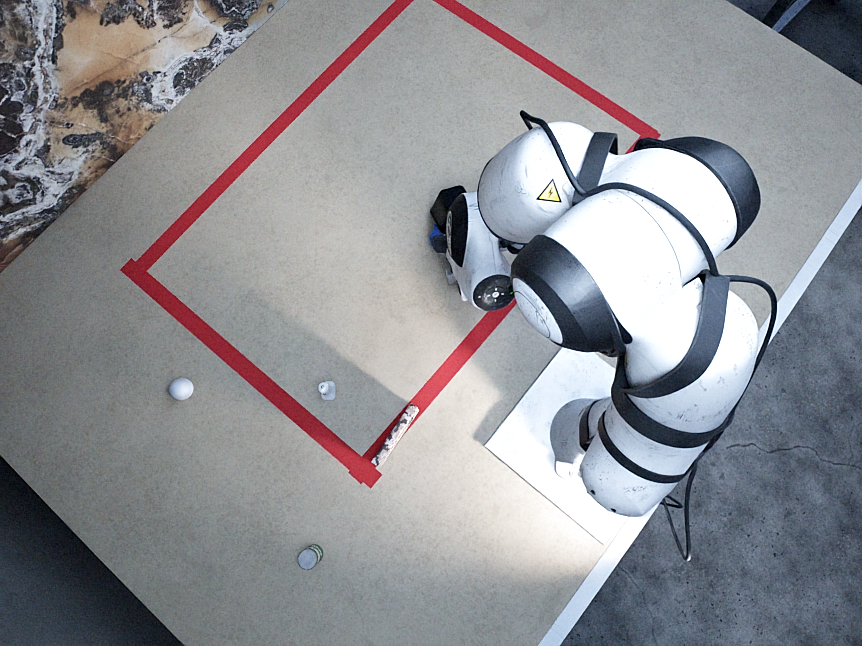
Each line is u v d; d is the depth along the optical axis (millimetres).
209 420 1028
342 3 1257
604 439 626
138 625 1272
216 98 1198
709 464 1836
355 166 1154
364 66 1215
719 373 416
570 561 963
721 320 412
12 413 1033
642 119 1177
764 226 1114
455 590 953
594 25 1237
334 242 1113
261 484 999
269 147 1167
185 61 1139
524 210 488
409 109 1187
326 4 1257
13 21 824
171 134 1177
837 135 1165
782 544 1772
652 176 413
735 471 1830
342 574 961
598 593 1742
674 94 1192
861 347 1929
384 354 1056
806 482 1819
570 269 399
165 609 948
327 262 1102
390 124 1178
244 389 1041
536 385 1025
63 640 1064
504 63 1214
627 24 1237
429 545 971
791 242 1105
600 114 1180
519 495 991
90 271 1102
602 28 1235
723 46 1222
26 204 1051
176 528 981
